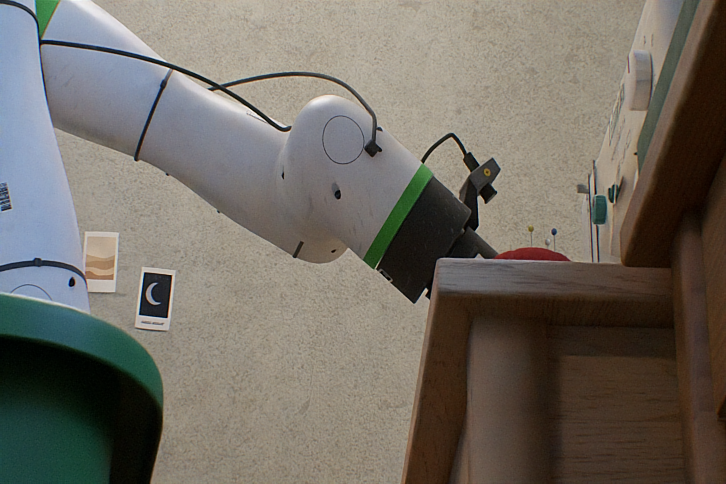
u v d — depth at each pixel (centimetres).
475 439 101.3
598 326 105.1
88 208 267.5
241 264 265.1
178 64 277.3
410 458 124.9
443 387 113.5
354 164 169.2
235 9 281.4
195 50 278.3
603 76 279.7
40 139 156.2
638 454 102.2
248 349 260.1
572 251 268.2
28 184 152.8
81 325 47.7
